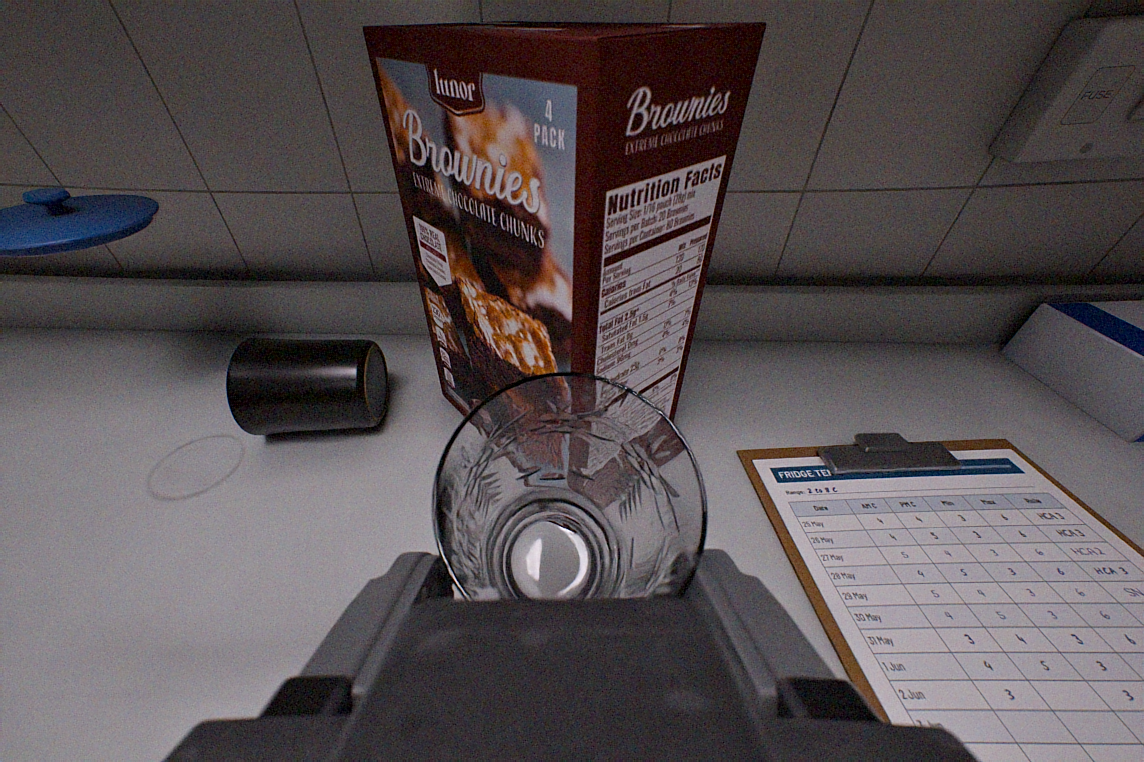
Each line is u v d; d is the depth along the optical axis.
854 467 0.353
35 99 0.427
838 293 0.464
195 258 0.518
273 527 0.335
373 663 0.076
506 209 0.224
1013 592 0.288
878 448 0.361
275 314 0.519
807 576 0.296
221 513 0.346
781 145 0.410
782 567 0.304
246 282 0.508
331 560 0.314
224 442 0.402
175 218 0.489
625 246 0.203
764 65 0.374
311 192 0.462
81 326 0.547
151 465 0.384
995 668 0.257
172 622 0.286
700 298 0.272
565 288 0.213
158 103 0.420
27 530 0.340
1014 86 0.379
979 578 0.294
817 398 0.431
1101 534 0.318
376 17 0.369
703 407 0.425
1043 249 0.460
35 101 0.428
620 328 0.233
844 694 0.066
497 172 0.217
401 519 0.338
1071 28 0.350
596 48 0.146
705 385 0.449
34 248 0.309
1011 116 0.388
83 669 0.269
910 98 0.385
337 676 0.072
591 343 0.223
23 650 0.279
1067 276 0.483
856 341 0.498
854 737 0.054
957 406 0.420
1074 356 0.418
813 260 0.477
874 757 0.052
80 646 0.278
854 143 0.407
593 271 0.197
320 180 0.453
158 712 0.251
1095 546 0.311
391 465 0.378
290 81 0.401
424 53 0.223
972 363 0.467
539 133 0.183
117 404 0.444
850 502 0.337
